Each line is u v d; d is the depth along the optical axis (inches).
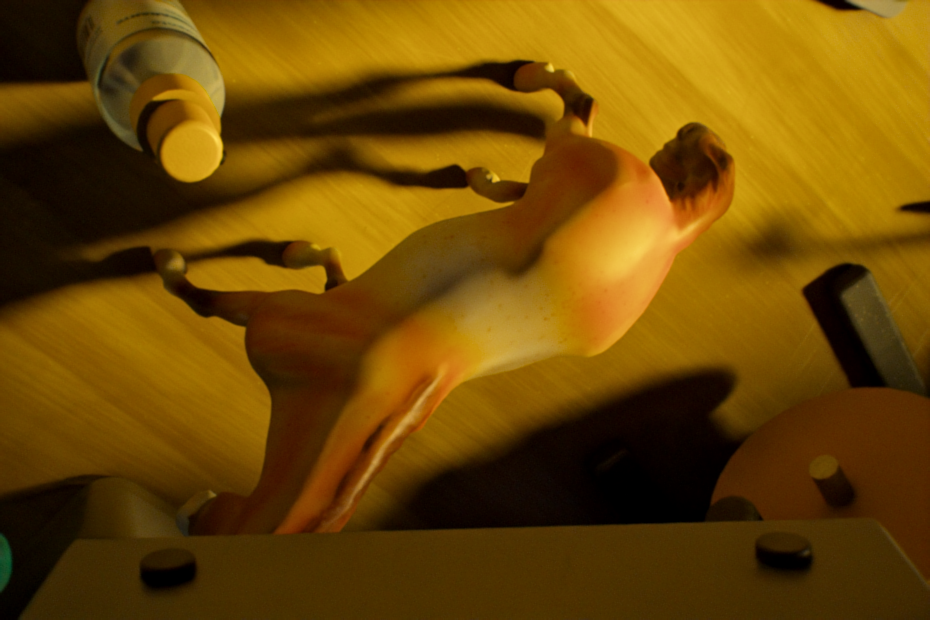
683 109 20.41
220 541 6.02
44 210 17.76
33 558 20.16
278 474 14.56
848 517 20.75
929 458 20.75
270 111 18.19
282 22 17.68
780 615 5.18
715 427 23.66
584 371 22.08
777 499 21.69
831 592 5.35
